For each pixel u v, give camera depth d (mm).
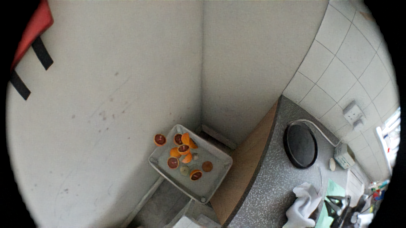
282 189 244
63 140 146
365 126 142
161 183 1012
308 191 215
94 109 225
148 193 841
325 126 352
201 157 644
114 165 377
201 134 1314
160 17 251
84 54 136
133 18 189
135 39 236
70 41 88
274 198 233
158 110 506
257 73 468
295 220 148
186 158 575
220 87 687
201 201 462
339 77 195
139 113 406
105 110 262
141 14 198
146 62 318
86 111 202
